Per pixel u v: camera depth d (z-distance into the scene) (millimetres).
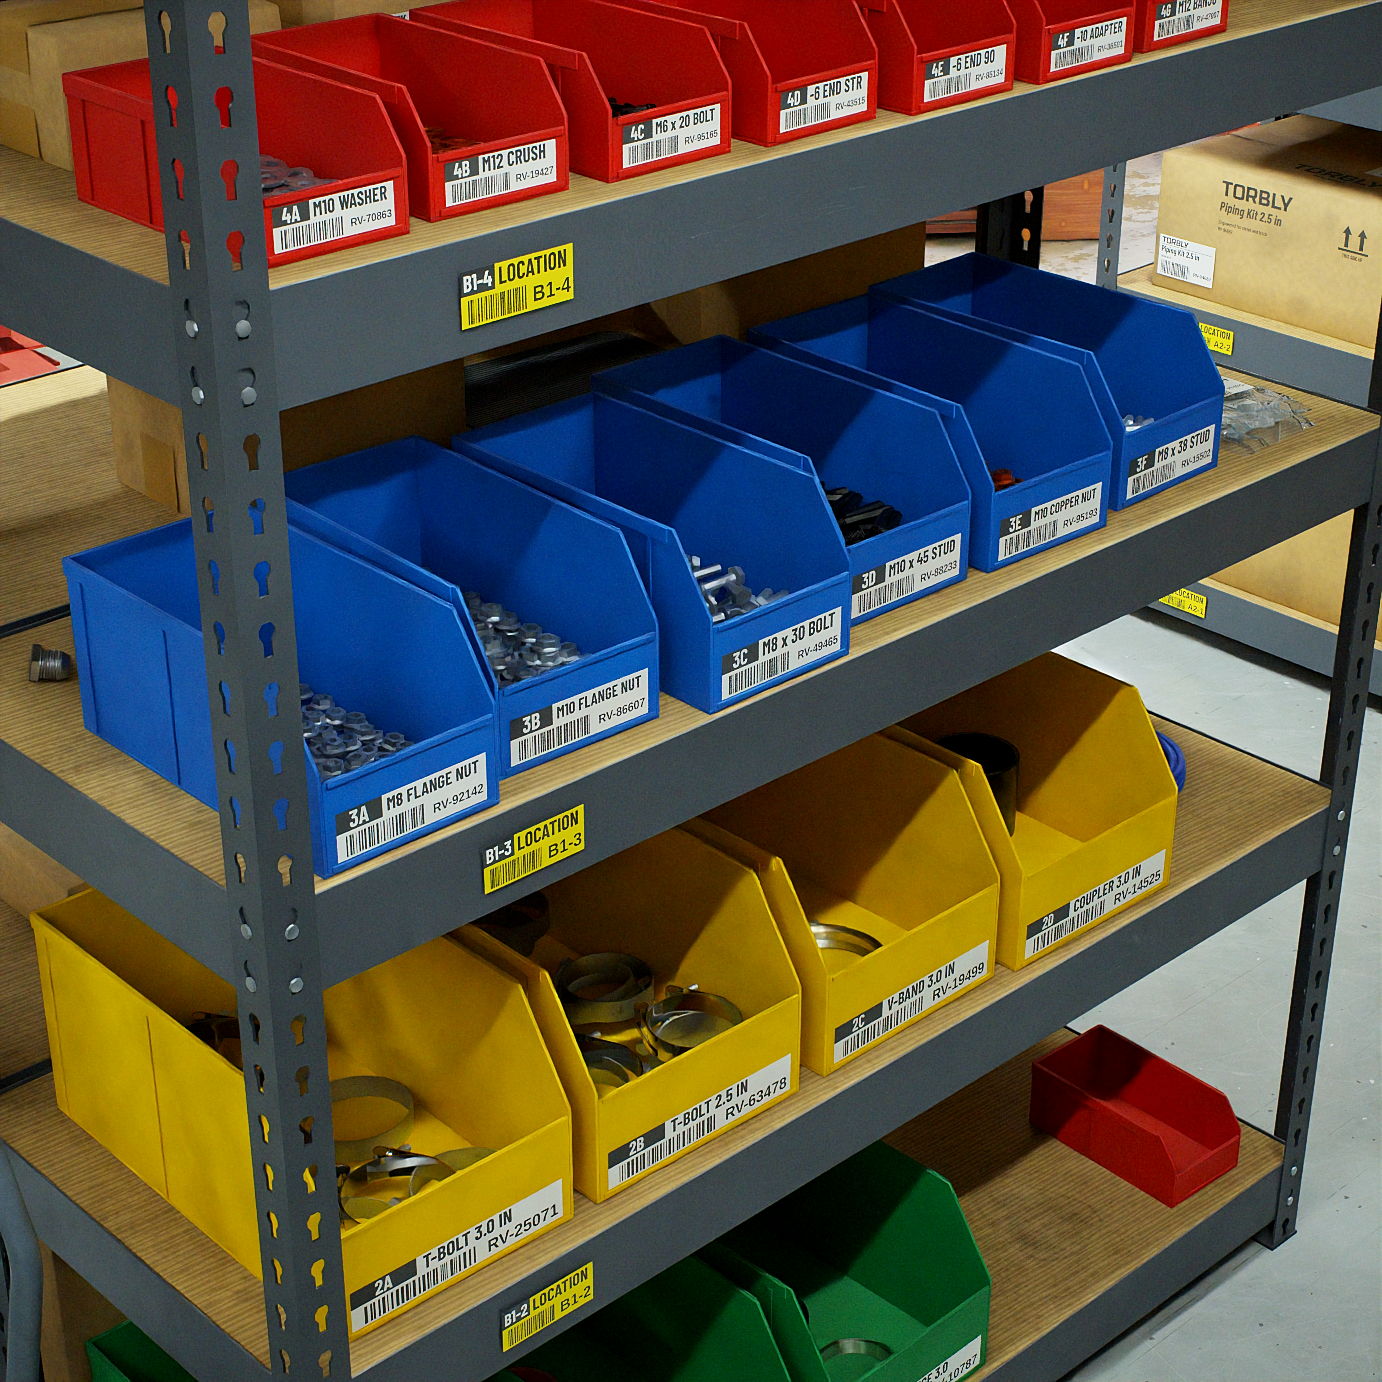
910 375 2183
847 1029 2047
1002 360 2097
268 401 1410
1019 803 2416
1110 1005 3071
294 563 1754
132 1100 1896
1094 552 2020
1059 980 2199
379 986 1995
